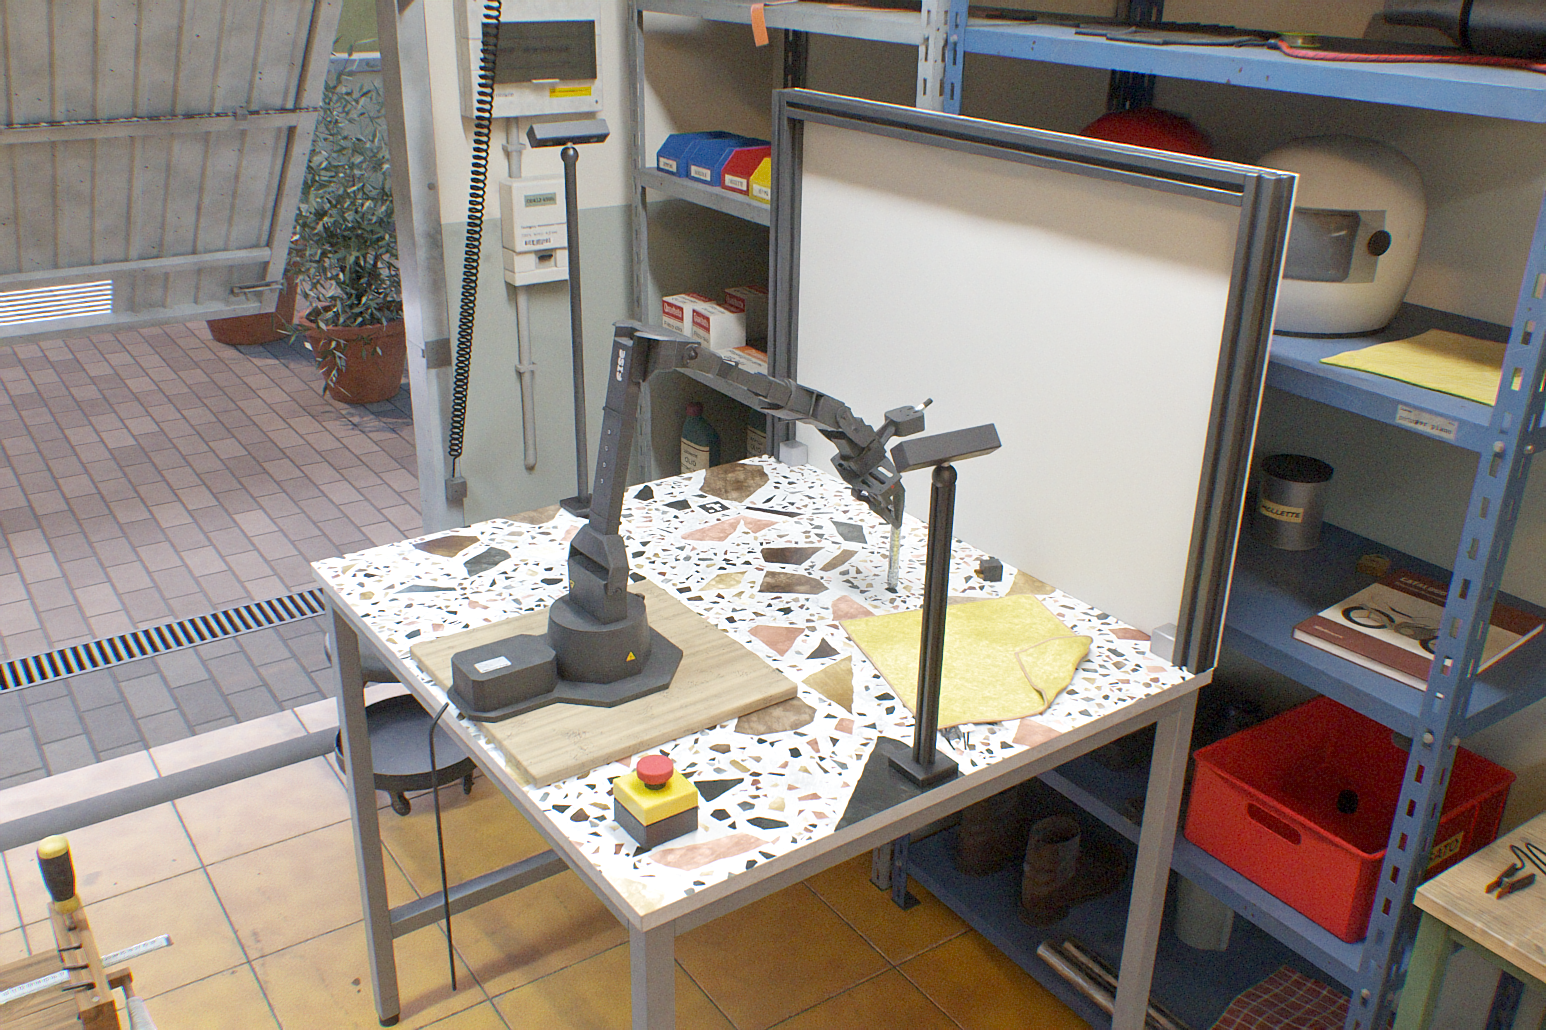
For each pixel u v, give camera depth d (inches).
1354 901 74.24
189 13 112.07
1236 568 82.20
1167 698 71.36
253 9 114.98
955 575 82.82
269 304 154.79
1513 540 79.22
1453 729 66.07
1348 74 62.90
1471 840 79.63
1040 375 78.63
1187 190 65.83
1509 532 62.27
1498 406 60.25
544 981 100.56
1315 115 83.83
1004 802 102.85
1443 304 79.67
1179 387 70.78
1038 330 77.97
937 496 58.43
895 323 88.04
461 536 86.76
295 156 132.74
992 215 78.92
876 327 89.68
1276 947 98.29
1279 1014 92.18
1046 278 76.60
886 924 106.92
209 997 98.50
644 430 127.79
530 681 66.63
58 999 74.19
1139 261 71.08
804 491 94.56
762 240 134.67
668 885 55.86
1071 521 79.19
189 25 113.25
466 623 76.15
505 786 64.74
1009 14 95.81
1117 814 86.14
